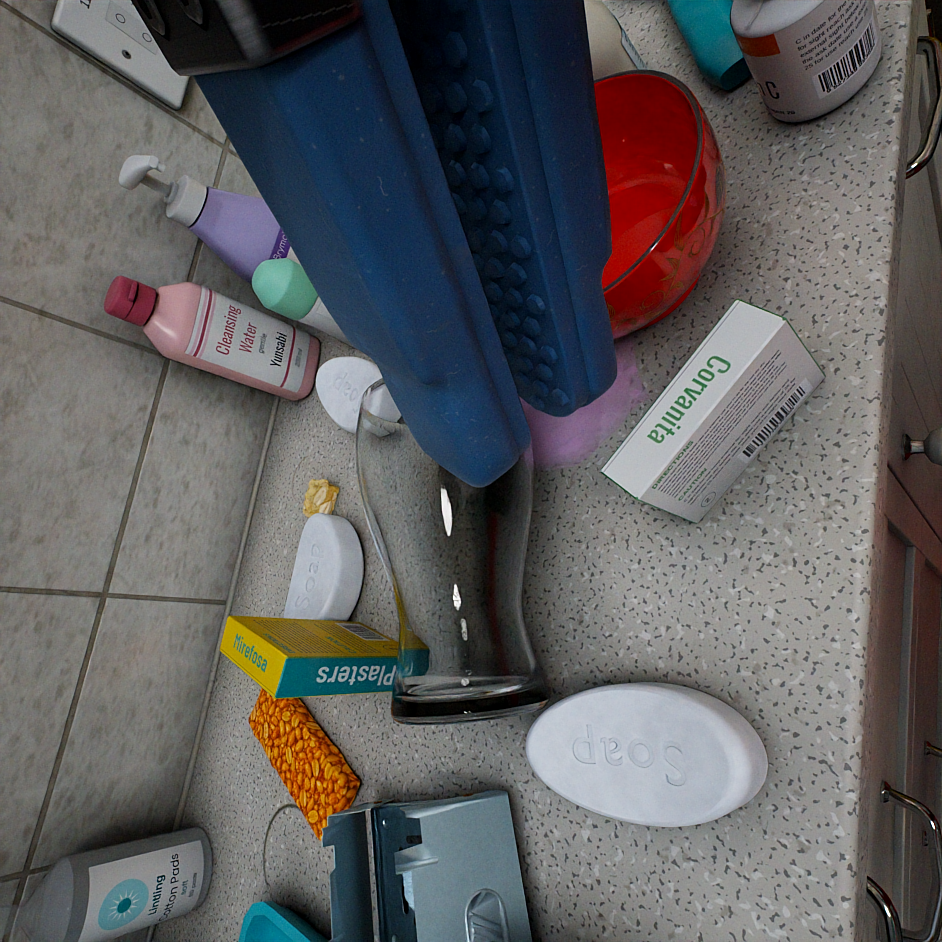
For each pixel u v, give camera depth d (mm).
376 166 51
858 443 223
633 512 279
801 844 206
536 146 61
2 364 398
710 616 244
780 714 219
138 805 464
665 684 239
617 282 227
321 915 353
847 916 195
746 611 235
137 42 446
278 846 394
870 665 214
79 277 429
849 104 256
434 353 65
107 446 444
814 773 208
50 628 420
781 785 214
